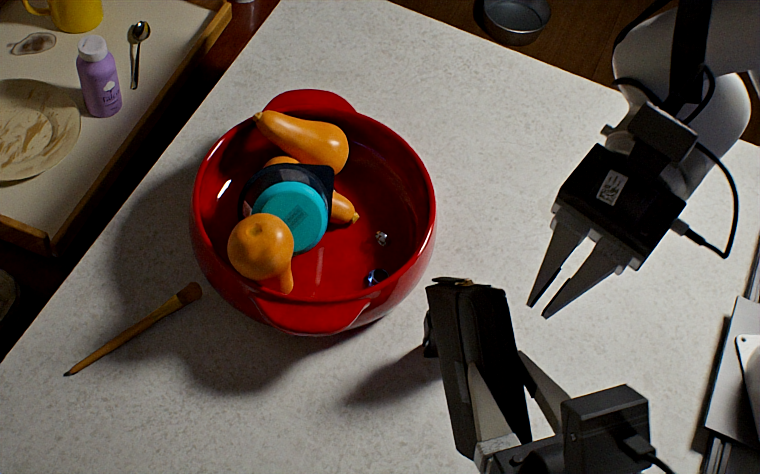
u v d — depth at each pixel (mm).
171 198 1114
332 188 1069
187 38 1531
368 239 1100
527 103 1260
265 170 1046
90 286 1038
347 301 972
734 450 1013
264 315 960
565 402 507
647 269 1131
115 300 1032
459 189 1167
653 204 696
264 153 1145
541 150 1217
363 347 1033
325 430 975
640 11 2477
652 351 1069
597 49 2381
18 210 1316
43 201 1329
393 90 1247
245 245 938
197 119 1184
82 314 1019
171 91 1443
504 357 635
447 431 989
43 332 1002
